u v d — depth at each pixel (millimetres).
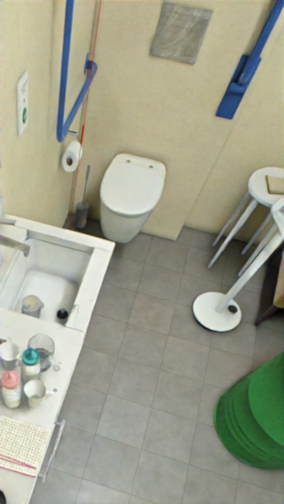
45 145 1398
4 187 1121
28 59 990
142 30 1470
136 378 1933
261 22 1347
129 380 1927
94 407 1864
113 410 1860
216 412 1844
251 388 1559
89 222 2350
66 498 1689
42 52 1070
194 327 2064
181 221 2175
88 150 1972
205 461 1771
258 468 1764
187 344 2020
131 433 1816
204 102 1618
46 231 1140
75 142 1642
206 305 2083
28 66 1005
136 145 1871
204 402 1889
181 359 1983
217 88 1560
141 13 1427
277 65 1543
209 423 1846
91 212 2319
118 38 1516
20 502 827
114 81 1655
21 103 1015
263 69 1568
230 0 1322
